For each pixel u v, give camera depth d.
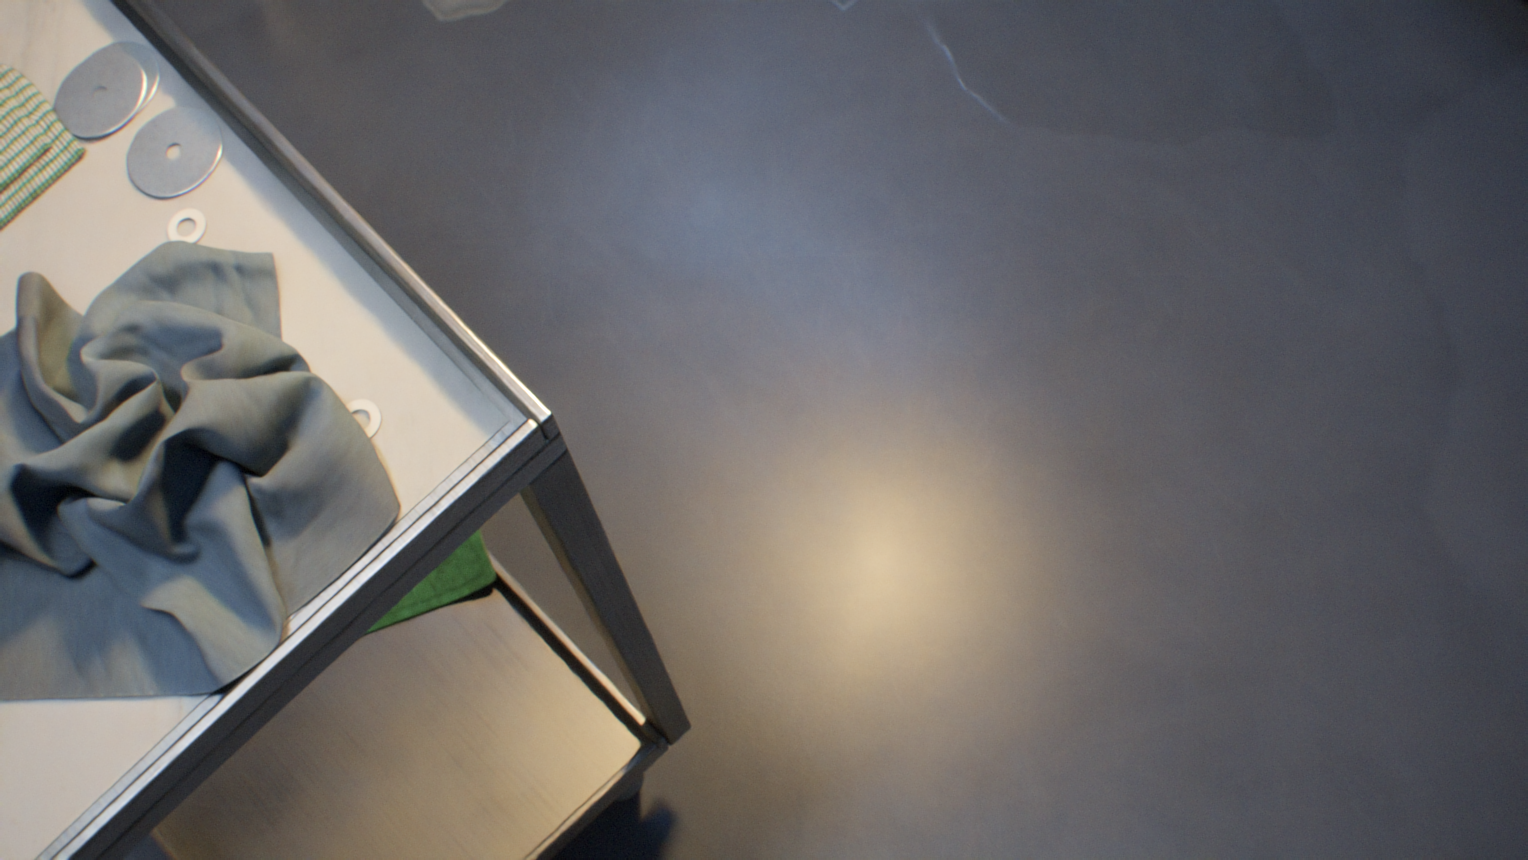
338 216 0.757
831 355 1.607
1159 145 1.665
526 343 1.631
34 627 0.717
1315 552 1.513
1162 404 1.571
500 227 1.675
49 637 0.715
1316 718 1.462
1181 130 1.669
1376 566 1.505
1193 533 1.527
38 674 0.709
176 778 0.686
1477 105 1.663
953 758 1.472
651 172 1.686
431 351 0.751
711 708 1.500
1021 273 1.625
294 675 0.706
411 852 1.322
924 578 1.529
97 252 0.780
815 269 1.639
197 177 0.788
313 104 1.741
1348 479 1.535
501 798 1.333
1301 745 1.454
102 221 0.786
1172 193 1.645
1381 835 1.422
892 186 1.665
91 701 0.705
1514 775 1.430
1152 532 1.530
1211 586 1.509
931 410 1.583
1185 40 1.705
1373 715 1.459
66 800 0.690
